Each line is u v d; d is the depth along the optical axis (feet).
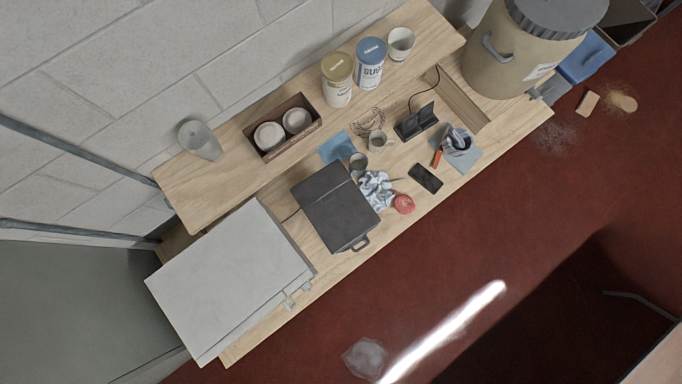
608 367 6.839
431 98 5.047
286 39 2.889
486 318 7.079
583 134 8.014
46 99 1.963
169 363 4.196
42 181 2.462
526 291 7.197
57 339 2.540
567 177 7.772
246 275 3.631
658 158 7.857
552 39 3.253
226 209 3.125
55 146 2.180
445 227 7.532
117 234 3.743
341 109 3.345
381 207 4.587
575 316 7.071
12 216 2.560
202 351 3.459
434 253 7.402
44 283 2.768
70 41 1.782
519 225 7.526
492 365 6.869
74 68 1.916
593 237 7.448
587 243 7.419
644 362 4.657
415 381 6.814
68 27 1.719
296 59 3.227
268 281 3.615
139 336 3.380
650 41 8.581
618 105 8.179
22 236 2.822
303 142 3.267
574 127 8.057
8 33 1.577
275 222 3.924
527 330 7.017
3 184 2.265
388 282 7.268
